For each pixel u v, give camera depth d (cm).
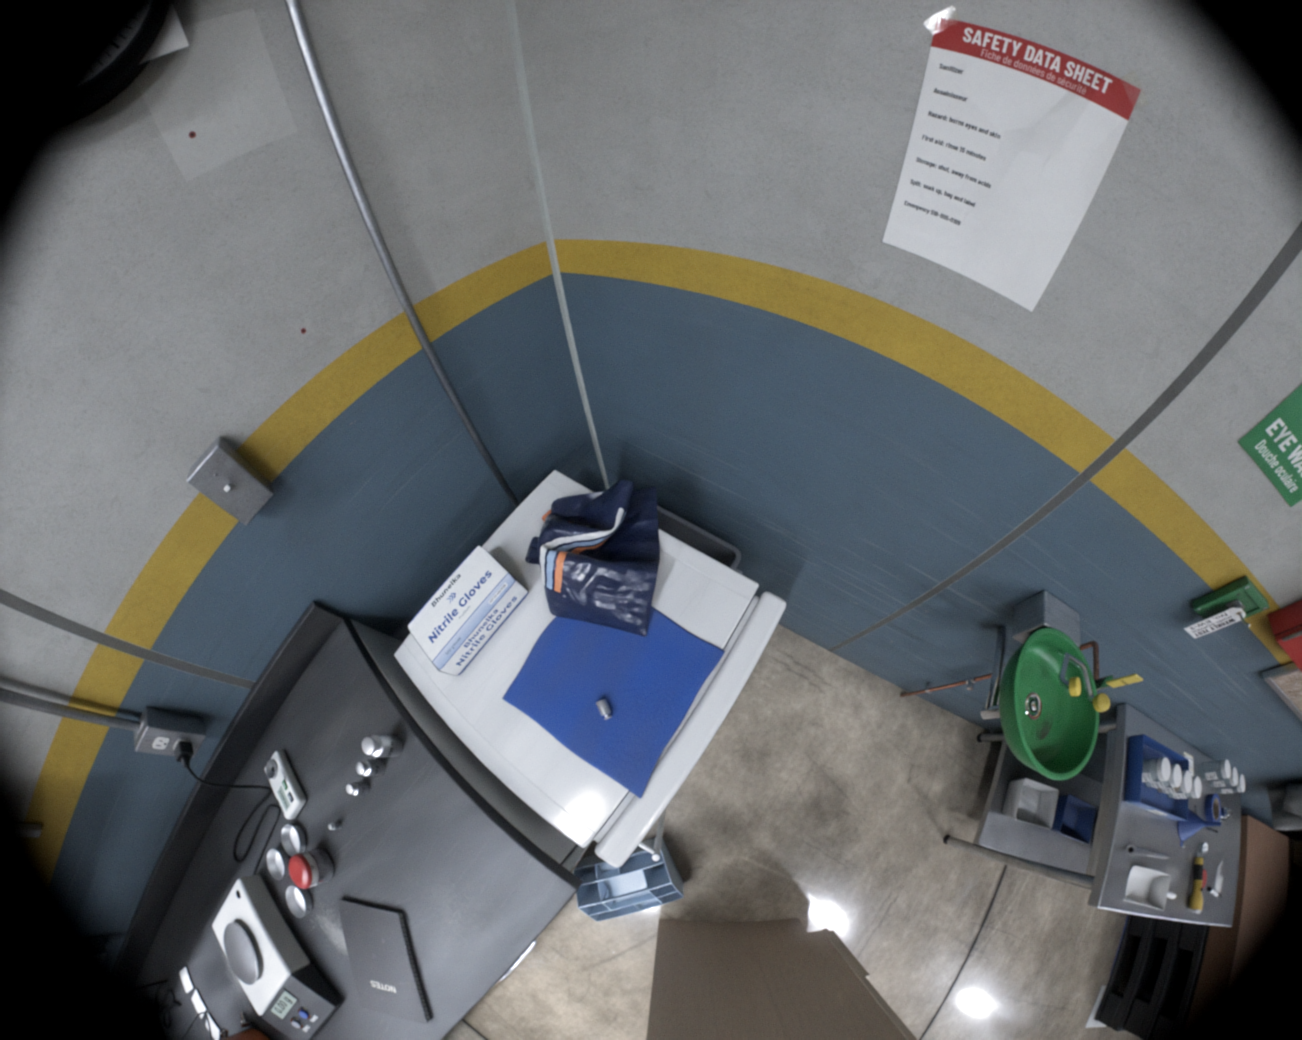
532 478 92.8
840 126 21.9
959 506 50.9
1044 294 21.6
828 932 58.0
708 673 52.0
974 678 77.7
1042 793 65.1
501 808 38.5
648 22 17.8
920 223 25.9
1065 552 39.1
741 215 37.8
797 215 33.9
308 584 42.4
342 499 45.0
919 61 11.8
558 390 85.2
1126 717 38.5
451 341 52.1
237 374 21.9
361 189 22.8
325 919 17.1
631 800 41.9
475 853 30.7
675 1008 32.7
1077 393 25.3
